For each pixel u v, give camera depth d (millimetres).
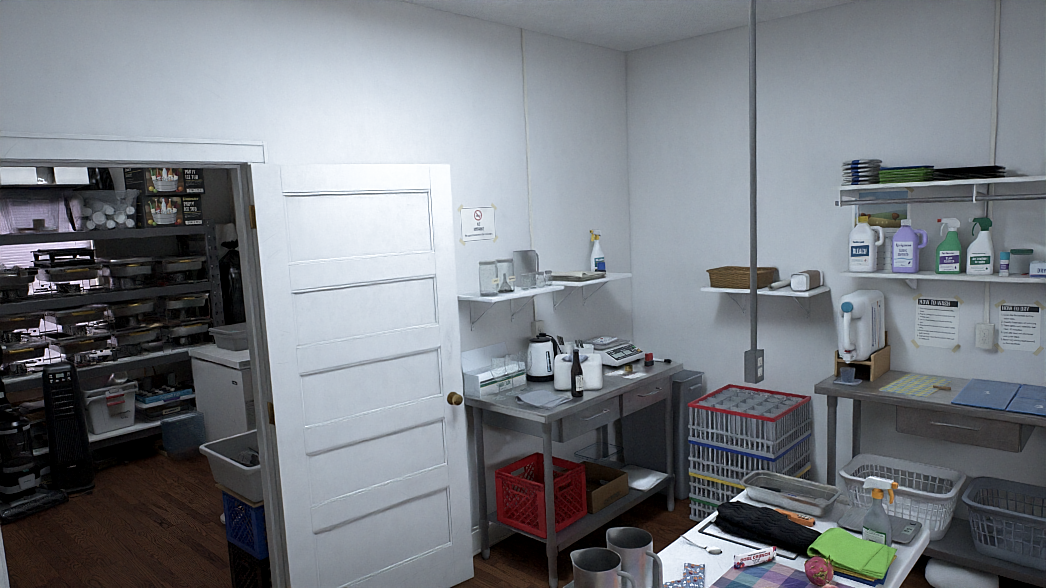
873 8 3482
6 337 4806
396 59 3182
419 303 3171
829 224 3756
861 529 2224
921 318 3507
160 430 5417
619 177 4511
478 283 3635
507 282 3650
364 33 3051
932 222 3423
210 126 2586
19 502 4487
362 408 3026
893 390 3239
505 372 3641
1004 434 2896
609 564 1826
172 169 5371
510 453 3884
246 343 5336
